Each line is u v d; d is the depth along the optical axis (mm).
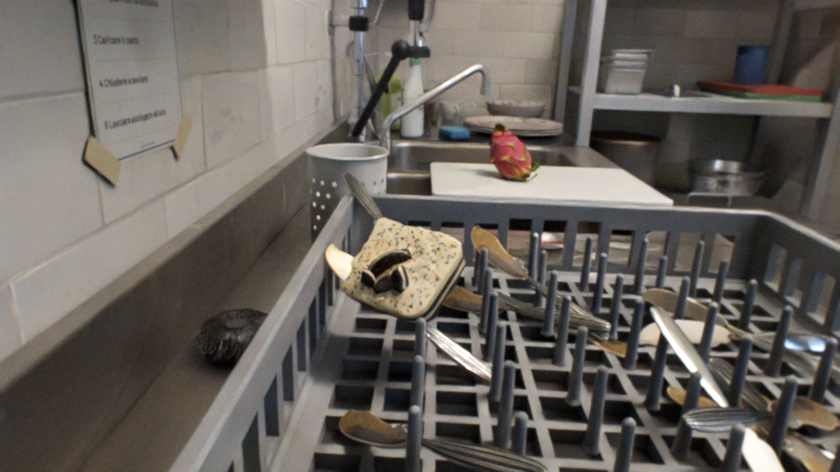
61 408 357
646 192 1087
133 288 438
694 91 2317
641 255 638
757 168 2202
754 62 2090
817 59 2086
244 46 732
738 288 674
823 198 2020
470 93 2406
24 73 345
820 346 532
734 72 2152
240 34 716
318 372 474
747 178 2078
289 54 954
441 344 475
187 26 564
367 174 729
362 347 537
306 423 410
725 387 472
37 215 362
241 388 297
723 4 2254
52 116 372
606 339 535
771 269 658
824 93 2040
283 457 376
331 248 517
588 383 492
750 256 679
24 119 347
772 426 382
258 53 791
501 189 1073
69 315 388
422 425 395
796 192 2172
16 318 349
